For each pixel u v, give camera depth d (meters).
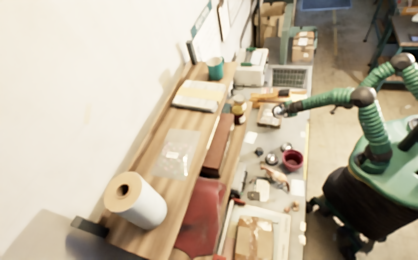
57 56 0.559
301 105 1.165
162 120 0.990
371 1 4.215
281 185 1.491
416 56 2.672
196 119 0.951
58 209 0.616
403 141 1.082
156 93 1.002
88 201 0.712
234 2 1.977
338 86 3.046
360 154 1.143
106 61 0.709
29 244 0.553
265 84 2.134
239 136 1.211
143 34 0.864
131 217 0.587
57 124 0.582
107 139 0.756
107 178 0.779
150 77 0.943
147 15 0.873
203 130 0.905
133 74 0.839
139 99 0.892
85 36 0.627
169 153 0.834
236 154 1.144
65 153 0.615
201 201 0.925
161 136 0.931
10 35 0.462
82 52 0.624
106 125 0.744
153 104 0.990
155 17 0.923
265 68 2.232
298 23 4.243
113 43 0.727
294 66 2.219
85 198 0.699
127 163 0.872
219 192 1.002
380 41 2.864
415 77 1.054
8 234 0.506
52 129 0.571
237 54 2.363
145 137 0.892
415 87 1.067
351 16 4.035
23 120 0.505
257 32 2.905
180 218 0.697
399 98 2.727
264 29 2.831
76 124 0.636
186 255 0.895
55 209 0.608
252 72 2.010
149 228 0.682
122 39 0.763
